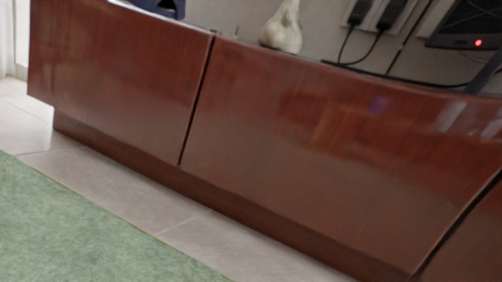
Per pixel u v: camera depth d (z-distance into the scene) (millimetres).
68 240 804
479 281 786
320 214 903
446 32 902
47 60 1204
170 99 1018
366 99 786
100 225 895
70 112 1220
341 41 1151
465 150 735
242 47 881
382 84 766
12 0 1777
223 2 1291
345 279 982
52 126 1407
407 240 825
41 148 1231
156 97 1038
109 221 917
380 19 1067
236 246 995
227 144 971
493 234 753
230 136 960
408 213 808
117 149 1279
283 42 993
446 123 736
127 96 1087
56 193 978
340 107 813
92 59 1112
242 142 949
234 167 980
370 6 1084
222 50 907
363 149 815
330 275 981
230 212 1126
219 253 944
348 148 829
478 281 786
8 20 1735
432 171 766
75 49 1133
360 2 1079
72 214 901
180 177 1180
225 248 972
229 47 896
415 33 1071
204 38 921
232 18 1290
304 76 831
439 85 1005
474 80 844
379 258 865
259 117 908
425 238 807
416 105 749
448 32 901
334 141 839
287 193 929
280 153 908
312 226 921
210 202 1151
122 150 1269
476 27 884
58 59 1179
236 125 944
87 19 1079
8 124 1339
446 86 1003
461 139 733
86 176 1138
